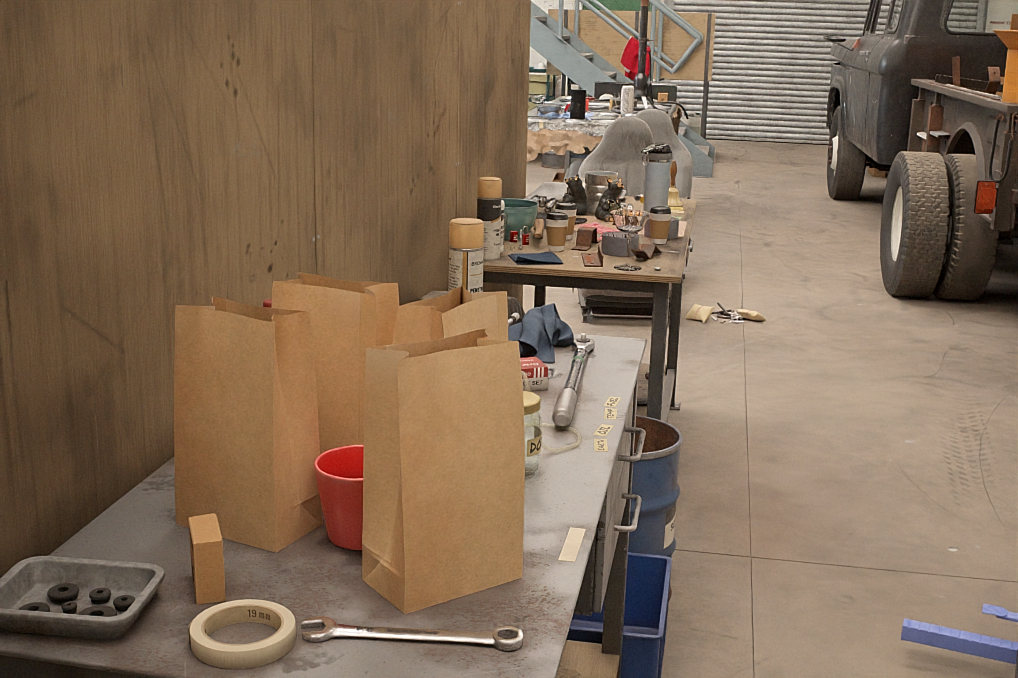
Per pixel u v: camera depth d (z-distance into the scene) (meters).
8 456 1.239
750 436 4.175
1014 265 7.301
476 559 1.235
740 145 13.842
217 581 1.202
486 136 3.638
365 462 1.226
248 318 1.288
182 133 1.591
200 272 1.681
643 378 4.287
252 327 1.284
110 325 1.436
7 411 1.231
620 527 1.948
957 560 3.233
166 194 1.558
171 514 1.416
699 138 11.995
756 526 3.432
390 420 1.201
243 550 1.327
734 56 14.134
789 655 2.731
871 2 8.781
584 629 2.443
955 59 6.619
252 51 1.804
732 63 14.166
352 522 1.316
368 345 1.425
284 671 1.085
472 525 1.223
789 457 3.982
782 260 7.254
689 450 4.027
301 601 1.216
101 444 1.434
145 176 1.497
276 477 1.305
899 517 3.512
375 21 2.418
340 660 1.107
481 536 1.232
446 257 3.219
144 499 1.457
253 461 1.308
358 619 1.183
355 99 2.327
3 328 1.214
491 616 1.196
